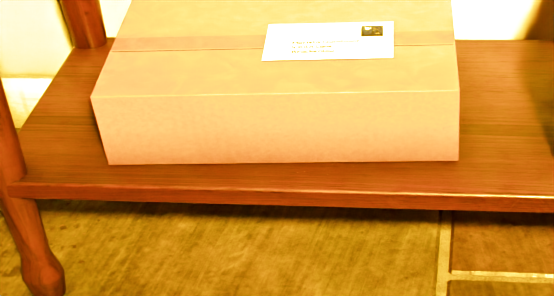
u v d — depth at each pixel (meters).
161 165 0.961
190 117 0.923
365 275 1.063
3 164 0.938
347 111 0.908
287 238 1.117
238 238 1.122
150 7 1.045
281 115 0.915
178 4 1.047
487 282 1.043
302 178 0.932
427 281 1.050
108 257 1.109
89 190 0.947
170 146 0.946
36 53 1.265
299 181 0.929
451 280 1.049
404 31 0.975
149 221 1.155
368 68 0.924
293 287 1.055
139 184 0.940
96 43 1.145
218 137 0.936
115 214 1.168
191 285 1.066
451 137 0.921
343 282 1.056
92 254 1.115
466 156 0.944
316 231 1.124
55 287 1.048
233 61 0.948
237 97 0.905
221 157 0.951
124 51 0.975
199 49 0.970
